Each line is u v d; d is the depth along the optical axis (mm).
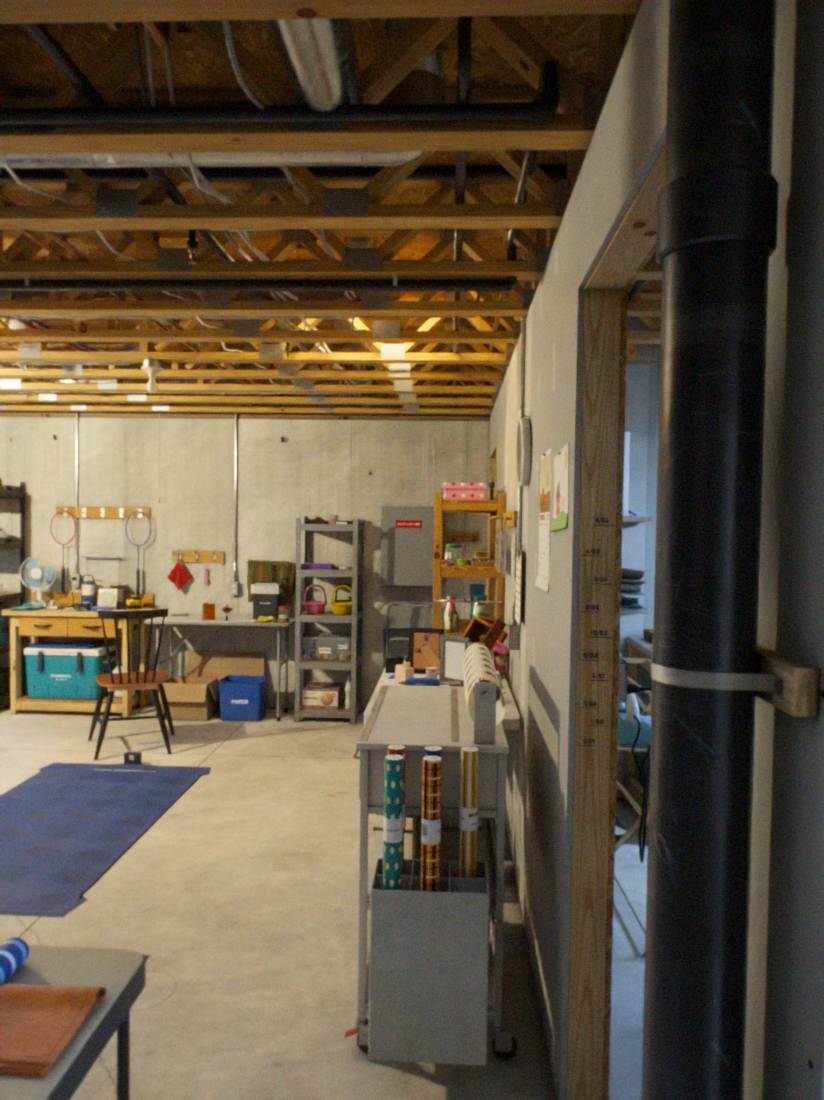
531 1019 2432
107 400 5781
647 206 1435
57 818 3944
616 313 1940
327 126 1779
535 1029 2384
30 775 4685
